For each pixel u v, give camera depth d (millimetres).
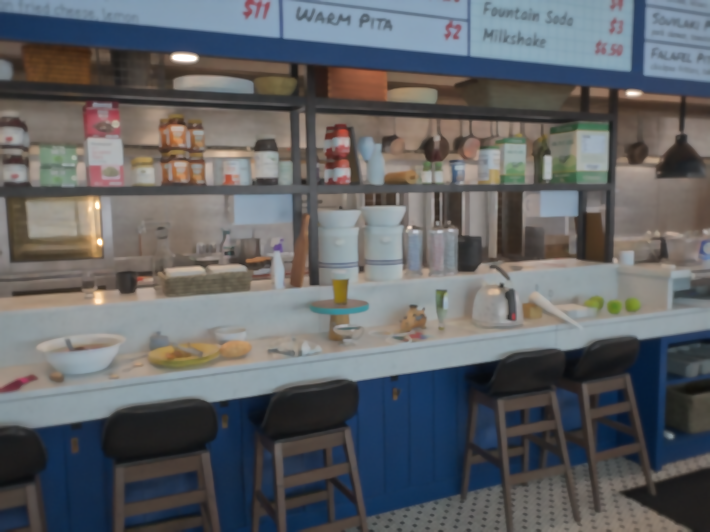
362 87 2909
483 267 3538
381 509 3026
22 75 3773
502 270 2979
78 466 2436
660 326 3285
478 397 3032
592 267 3536
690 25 2858
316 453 2857
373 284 2970
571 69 2533
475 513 3021
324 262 2932
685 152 3475
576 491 3230
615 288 3646
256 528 2648
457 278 3165
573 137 3489
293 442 2438
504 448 2843
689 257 3540
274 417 2343
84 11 1795
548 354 2854
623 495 3179
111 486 2495
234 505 2717
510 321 2931
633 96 5222
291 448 2436
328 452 2749
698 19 2876
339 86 2866
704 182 8233
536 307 3152
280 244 2768
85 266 4229
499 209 6600
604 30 2600
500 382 2828
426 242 5884
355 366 2561
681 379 3480
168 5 1887
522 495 3196
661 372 3374
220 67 3836
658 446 3420
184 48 1907
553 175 3653
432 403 3095
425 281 3088
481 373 3113
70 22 1773
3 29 1708
